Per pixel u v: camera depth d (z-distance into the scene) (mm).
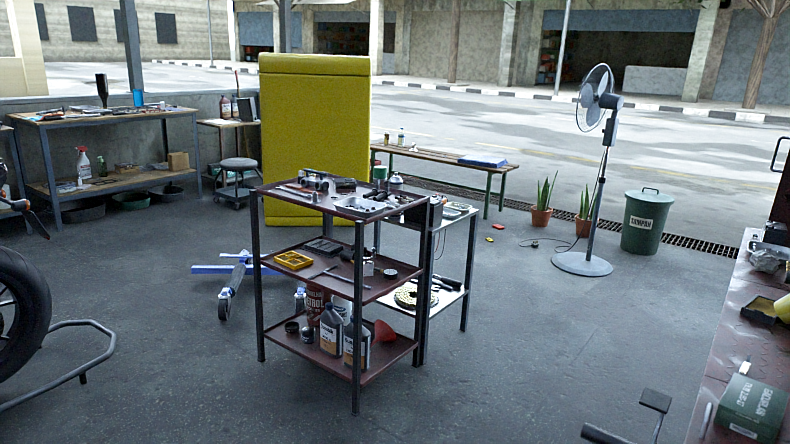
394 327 2685
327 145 3910
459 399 2155
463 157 4519
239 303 2863
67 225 3911
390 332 2268
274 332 2369
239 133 5556
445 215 2349
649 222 3697
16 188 3999
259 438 1899
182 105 4954
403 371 2325
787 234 2181
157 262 3337
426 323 2308
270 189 2160
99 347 2408
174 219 4135
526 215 4608
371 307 2880
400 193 2167
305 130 3857
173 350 2409
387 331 2268
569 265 3478
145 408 2027
